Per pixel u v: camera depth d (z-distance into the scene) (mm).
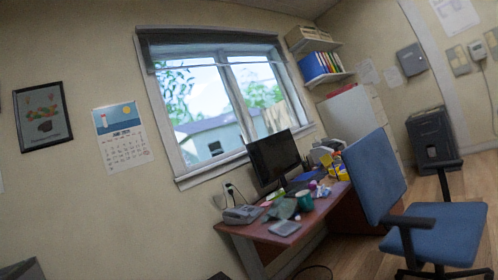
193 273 1161
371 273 1166
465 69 1733
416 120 2018
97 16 1215
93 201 972
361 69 2775
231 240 1372
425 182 1925
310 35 2274
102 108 1122
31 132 855
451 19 1708
